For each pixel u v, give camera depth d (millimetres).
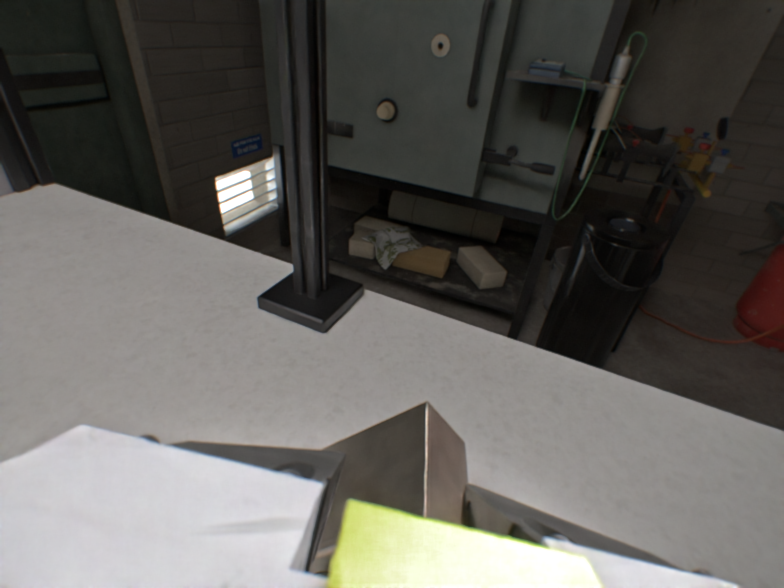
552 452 228
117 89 1294
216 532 52
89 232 382
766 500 215
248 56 1660
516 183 1319
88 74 1225
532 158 1263
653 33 1620
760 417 1449
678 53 1622
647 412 259
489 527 95
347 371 265
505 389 264
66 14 1152
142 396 234
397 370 270
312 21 211
